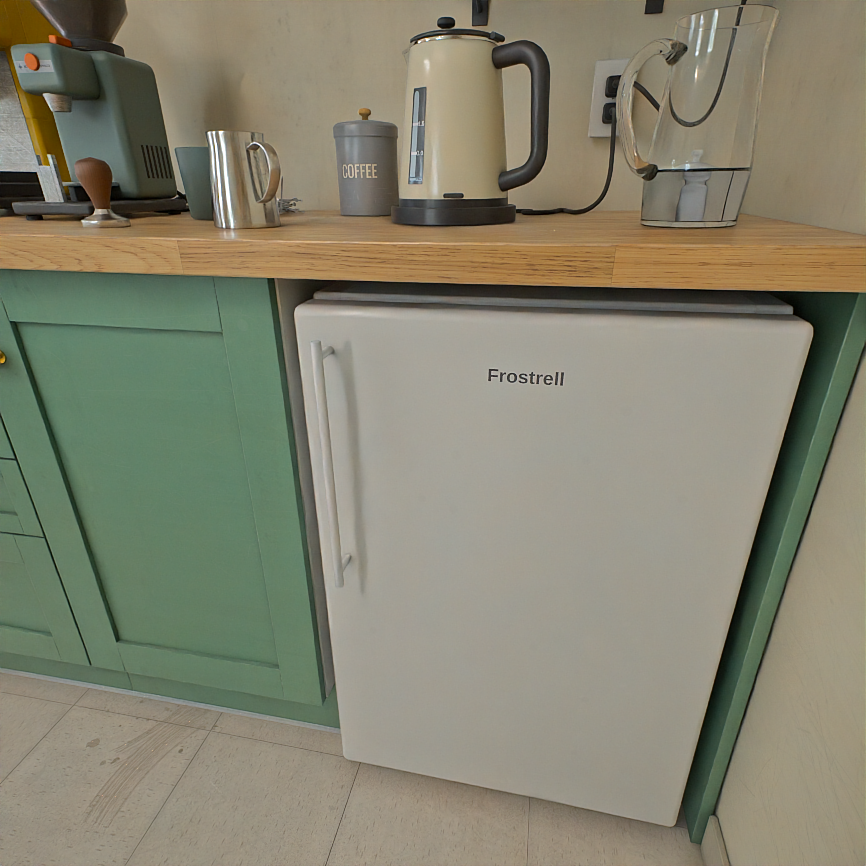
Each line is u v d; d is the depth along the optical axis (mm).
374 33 1018
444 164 710
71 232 659
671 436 605
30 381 776
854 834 512
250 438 738
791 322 541
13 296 722
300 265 583
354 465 706
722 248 496
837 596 563
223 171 682
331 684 966
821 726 576
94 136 895
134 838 897
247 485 783
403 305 628
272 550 813
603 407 607
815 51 723
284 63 1069
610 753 823
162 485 815
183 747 1037
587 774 852
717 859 800
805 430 605
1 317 739
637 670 749
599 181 1041
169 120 1158
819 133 689
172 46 1099
